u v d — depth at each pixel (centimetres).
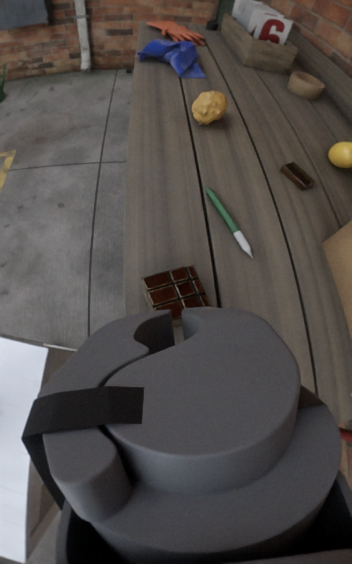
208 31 74.2
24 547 15.9
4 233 124.3
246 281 34.1
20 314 110.0
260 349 6.8
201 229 36.4
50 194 136.1
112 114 168.6
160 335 11.9
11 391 23.3
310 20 56.9
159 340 11.8
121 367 6.6
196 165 43.1
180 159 41.4
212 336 8.1
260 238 36.9
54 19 137.7
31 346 25.4
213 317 10.2
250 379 5.3
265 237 37.1
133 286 32.3
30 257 120.9
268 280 34.5
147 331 10.8
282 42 55.8
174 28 66.6
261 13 46.9
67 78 189.0
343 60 51.5
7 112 164.5
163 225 36.0
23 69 179.0
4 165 142.0
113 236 129.8
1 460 20.1
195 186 39.3
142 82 51.1
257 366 5.9
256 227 37.6
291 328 32.3
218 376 5.6
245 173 41.7
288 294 34.1
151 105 47.2
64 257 122.9
